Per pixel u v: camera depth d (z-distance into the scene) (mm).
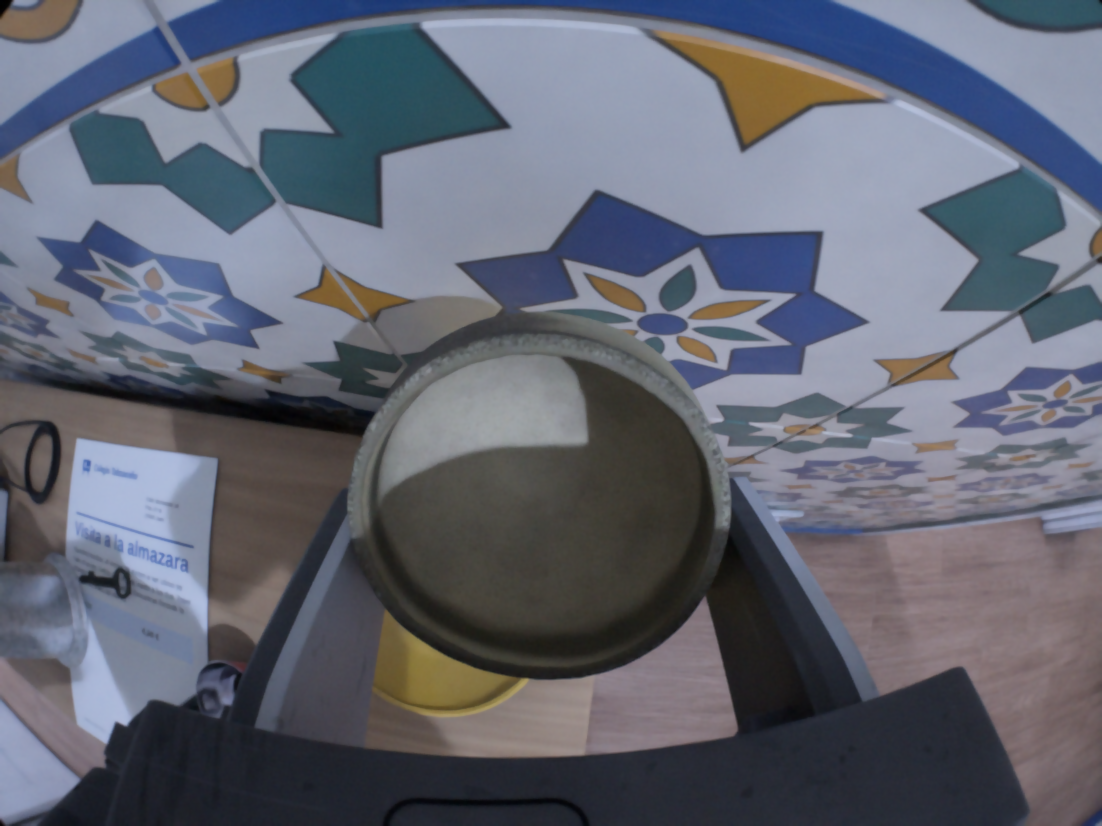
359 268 133
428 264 129
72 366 292
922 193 71
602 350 68
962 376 144
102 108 57
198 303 160
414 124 77
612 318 150
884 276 102
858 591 1049
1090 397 128
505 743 277
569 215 103
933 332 121
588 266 123
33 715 852
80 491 308
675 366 183
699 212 95
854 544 1078
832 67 53
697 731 976
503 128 78
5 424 324
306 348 205
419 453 99
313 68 62
